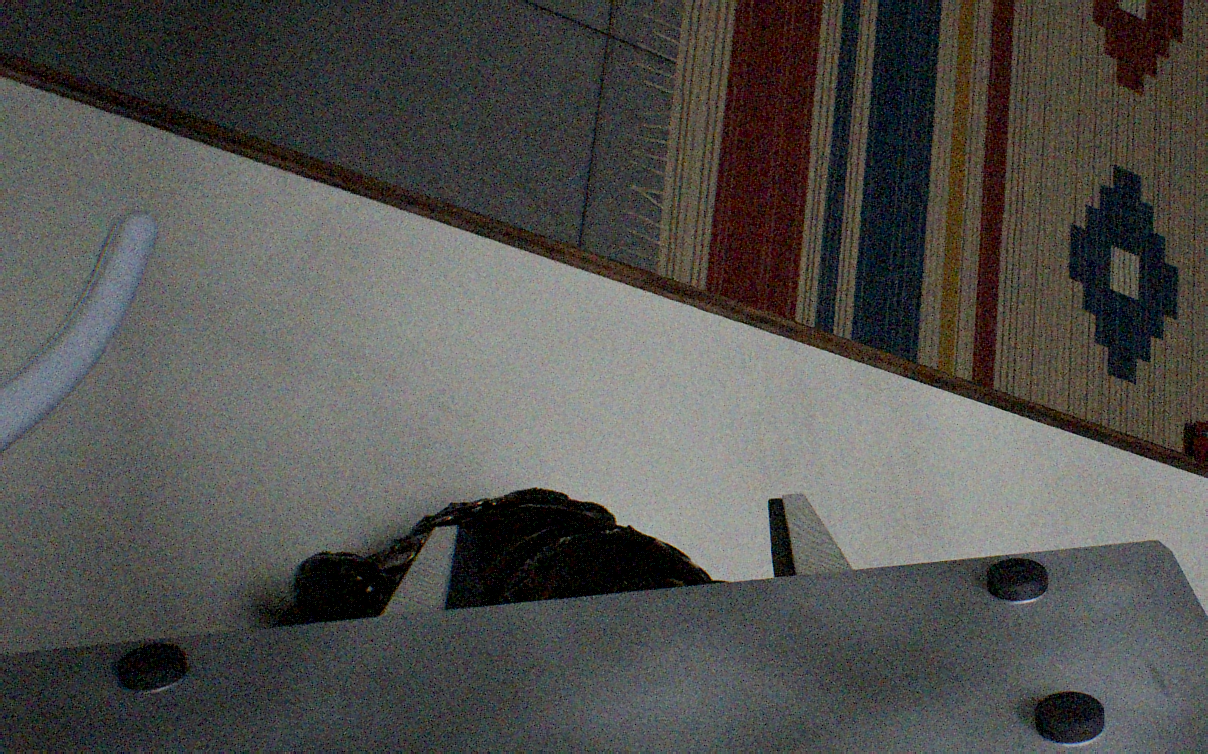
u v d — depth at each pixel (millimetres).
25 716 183
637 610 198
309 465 439
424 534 392
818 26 1557
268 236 446
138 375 420
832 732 177
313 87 1278
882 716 179
